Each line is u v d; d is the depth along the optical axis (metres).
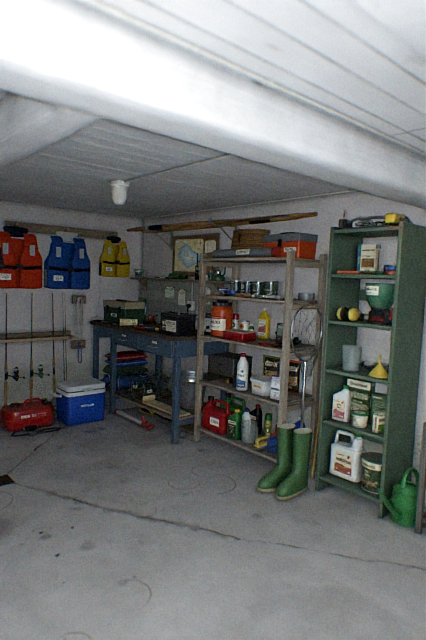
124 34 1.131
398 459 2.674
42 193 3.582
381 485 2.595
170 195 3.473
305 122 1.606
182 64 1.250
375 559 2.217
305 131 1.610
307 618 1.812
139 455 3.401
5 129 1.637
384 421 2.669
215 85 1.332
